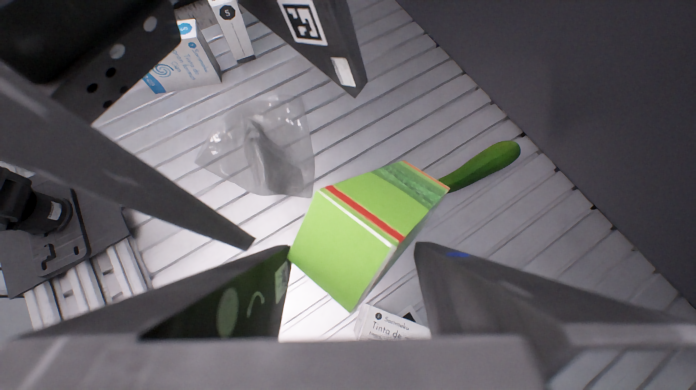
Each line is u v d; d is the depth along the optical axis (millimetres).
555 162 593
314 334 473
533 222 554
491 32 564
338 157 586
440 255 97
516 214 556
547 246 545
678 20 347
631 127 446
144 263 503
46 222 448
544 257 529
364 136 605
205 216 96
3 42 68
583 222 555
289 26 134
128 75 107
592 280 518
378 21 720
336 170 589
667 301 509
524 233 544
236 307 72
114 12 89
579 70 467
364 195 124
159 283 492
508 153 542
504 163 546
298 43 141
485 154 548
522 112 598
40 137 61
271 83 644
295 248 121
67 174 66
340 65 138
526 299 51
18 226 413
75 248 466
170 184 84
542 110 558
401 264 516
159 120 607
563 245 538
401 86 668
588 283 515
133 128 594
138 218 530
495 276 68
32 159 61
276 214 541
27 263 462
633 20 381
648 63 391
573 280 516
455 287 83
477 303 68
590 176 544
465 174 539
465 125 622
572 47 458
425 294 118
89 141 67
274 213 541
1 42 68
